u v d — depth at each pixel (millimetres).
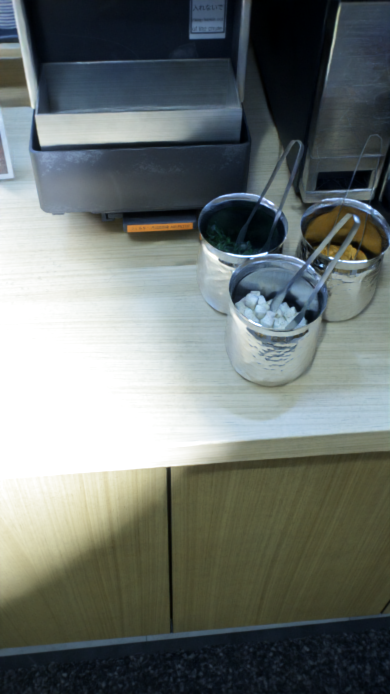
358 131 828
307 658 1354
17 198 950
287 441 714
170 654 1355
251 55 1223
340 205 801
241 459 735
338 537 1004
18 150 1023
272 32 1037
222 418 722
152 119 745
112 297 832
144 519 896
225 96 852
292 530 968
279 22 985
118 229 913
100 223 920
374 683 1327
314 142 836
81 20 774
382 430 718
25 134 1050
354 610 1284
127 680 1321
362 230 816
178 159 779
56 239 897
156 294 837
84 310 817
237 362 734
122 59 814
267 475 833
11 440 699
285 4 941
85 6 763
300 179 915
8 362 764
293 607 1236
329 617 1303
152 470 796
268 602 1201
